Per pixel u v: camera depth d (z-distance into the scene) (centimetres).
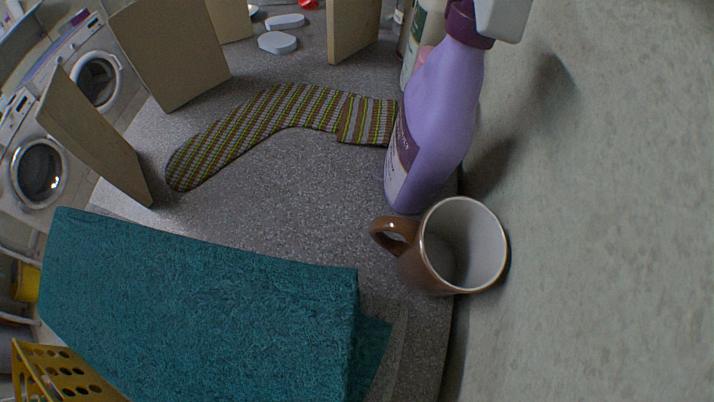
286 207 28.6
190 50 29.4
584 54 9.7
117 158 23.4
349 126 32.8
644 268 5.4
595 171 9.8
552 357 9.8
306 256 26.3
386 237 23.9
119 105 133.7
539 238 14.7
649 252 5.3
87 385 13.6
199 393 10.5
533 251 15.2
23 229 90.5
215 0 34.3
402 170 21.7
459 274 24.0
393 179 24.6
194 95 36.5
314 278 14.1
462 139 16.1
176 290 13.1
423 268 17.4
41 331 75.7
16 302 66.2
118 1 128.4
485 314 19.6
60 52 63.8
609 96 8.2
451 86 14.1
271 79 38.2
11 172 49.8
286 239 27.0
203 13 25.8
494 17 8.1
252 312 12.8
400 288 25.1
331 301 13.1
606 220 8.6
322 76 38.5
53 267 12.2
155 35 23.5
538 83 15.8
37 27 53.1
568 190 12.3
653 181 5.4
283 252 26.4
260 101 35.4
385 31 46.1
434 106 15.5
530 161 17.2
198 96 36.9
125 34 19.9
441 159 17.5
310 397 10.8
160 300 12.7
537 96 16.1
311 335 12.2
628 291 6.1
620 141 7.7
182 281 13.3
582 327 8.5
